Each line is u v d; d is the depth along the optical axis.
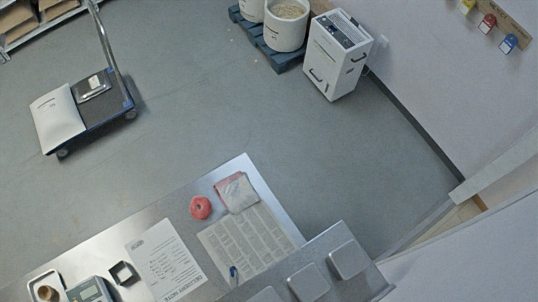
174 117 2.538
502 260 0.365
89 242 1.280
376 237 2.159
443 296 0.416
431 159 2.411
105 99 2.383
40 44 2.900
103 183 2.298
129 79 2.695
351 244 0.712
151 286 1.214
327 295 0.718
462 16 1.661
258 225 1.329
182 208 1.355
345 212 2.234
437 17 1.823
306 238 2.157
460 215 2.219
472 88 1.851
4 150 2.396
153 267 1.246
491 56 1.619
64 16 2.882
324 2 2.567
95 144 2.431
